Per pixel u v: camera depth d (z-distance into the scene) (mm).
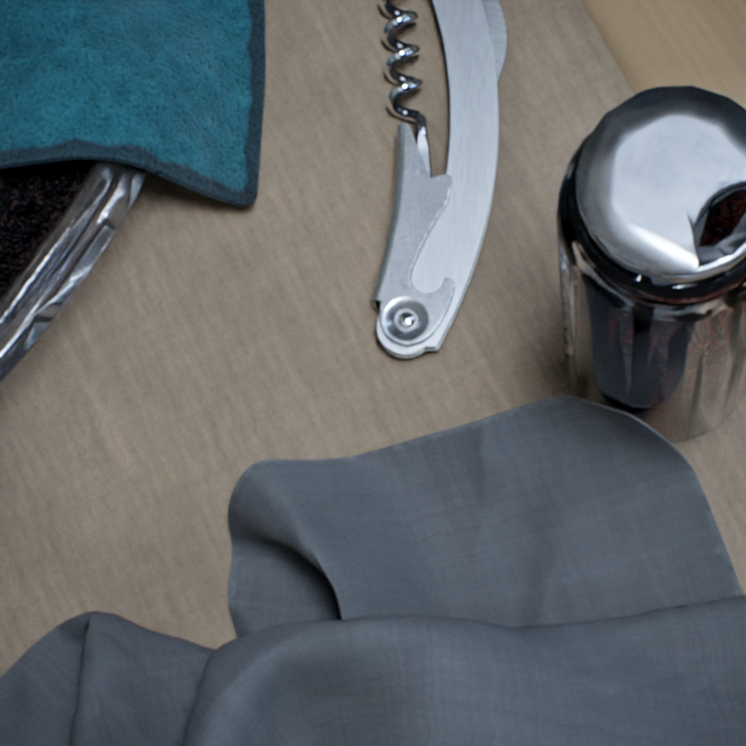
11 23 534
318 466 523
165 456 537
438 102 553
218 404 539
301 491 510
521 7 557
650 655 503
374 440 533
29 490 539
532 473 521
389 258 534
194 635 526
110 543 533
